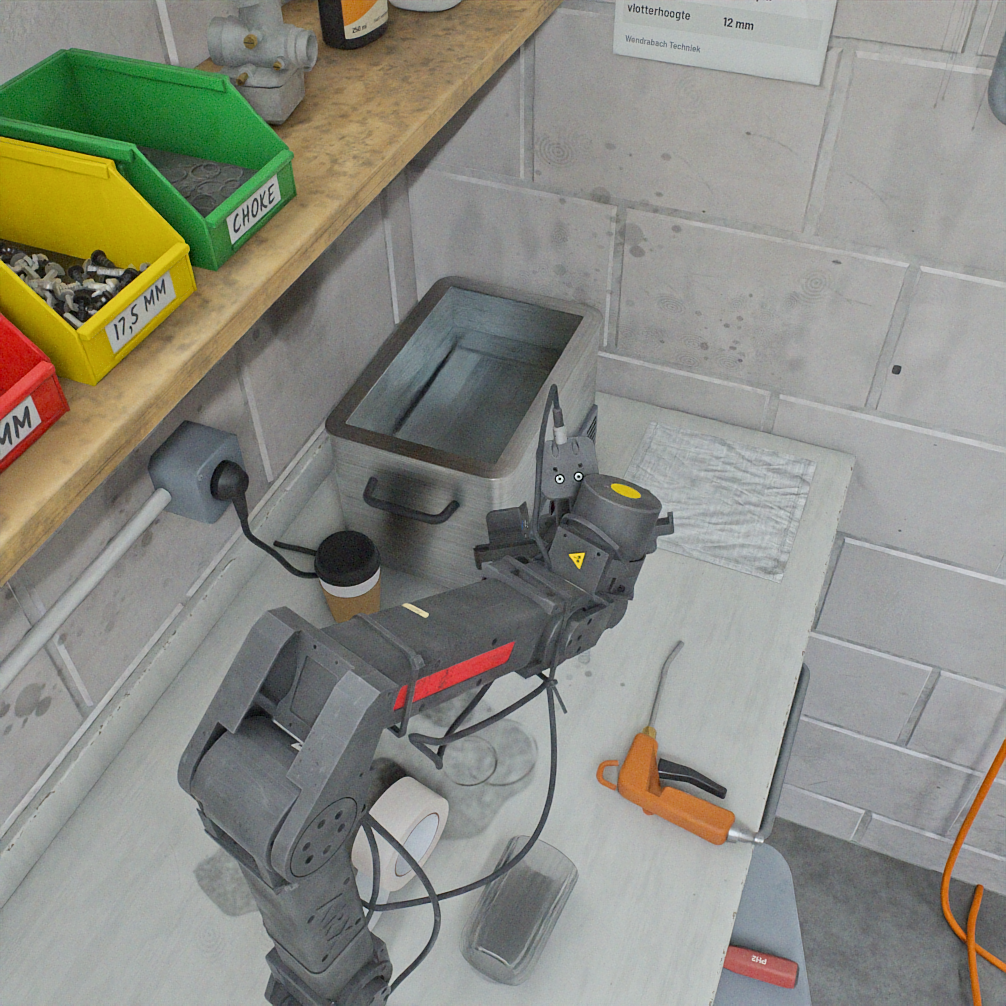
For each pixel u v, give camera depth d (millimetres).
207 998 851
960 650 1464
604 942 878
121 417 558
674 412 1346
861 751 1702
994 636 1422
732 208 1148
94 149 617
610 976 859
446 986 855
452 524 1051
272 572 1167
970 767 1633
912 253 1103
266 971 866
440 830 927
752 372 1284
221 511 996
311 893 610
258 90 762
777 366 1264
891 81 997
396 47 885
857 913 1800
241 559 1130
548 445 835
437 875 921
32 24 704
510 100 1163
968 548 1338
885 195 1073
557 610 711
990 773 1509
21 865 913
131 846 944
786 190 1111
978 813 1693
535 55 1117
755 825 950
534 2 949
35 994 855
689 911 896
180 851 940
